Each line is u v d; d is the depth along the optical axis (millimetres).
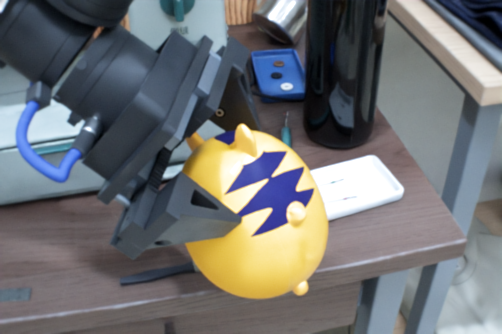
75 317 456
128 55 303
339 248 508
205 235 316
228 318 565
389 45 1102
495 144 1345
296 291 361
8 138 512
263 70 749
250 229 328
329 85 570
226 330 578
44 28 282
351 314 611
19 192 538
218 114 383
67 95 301
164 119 285
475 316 1087
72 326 462
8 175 523
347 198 552
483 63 569
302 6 758
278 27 765
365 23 525
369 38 537
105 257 501
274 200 331
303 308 583
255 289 347
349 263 495
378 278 585
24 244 512
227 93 372
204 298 475
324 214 361
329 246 511
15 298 460
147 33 483
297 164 353
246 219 327
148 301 464
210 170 336
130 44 307
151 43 490
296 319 593
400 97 1188
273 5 755
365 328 650
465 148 650
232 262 336
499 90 542
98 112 305
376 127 652
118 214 544
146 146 284
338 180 572
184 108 295
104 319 465
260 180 331
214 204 310
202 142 371
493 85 537
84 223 535
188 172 347
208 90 326
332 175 582
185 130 325
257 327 586
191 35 495
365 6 513
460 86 648
